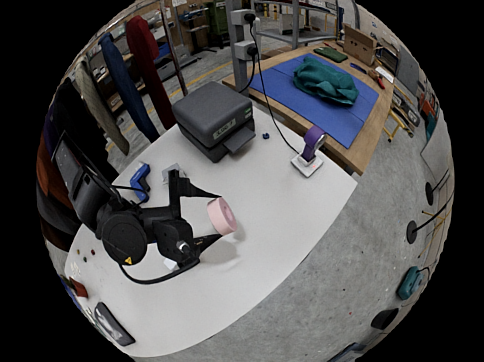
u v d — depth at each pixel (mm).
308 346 880
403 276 984
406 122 1866
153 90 777
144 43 438
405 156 1627
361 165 600
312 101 753
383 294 974
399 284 954
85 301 335
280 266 477
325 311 1049
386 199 1420
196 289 455
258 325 1058
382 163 1603
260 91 795
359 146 639
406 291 705
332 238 1333
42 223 192
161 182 618
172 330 379
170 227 195
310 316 1049
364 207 1416
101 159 620
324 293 1132
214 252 506
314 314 1053
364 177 1547
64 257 1178
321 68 718
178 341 356
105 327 268
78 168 187
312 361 735
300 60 955
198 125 511
